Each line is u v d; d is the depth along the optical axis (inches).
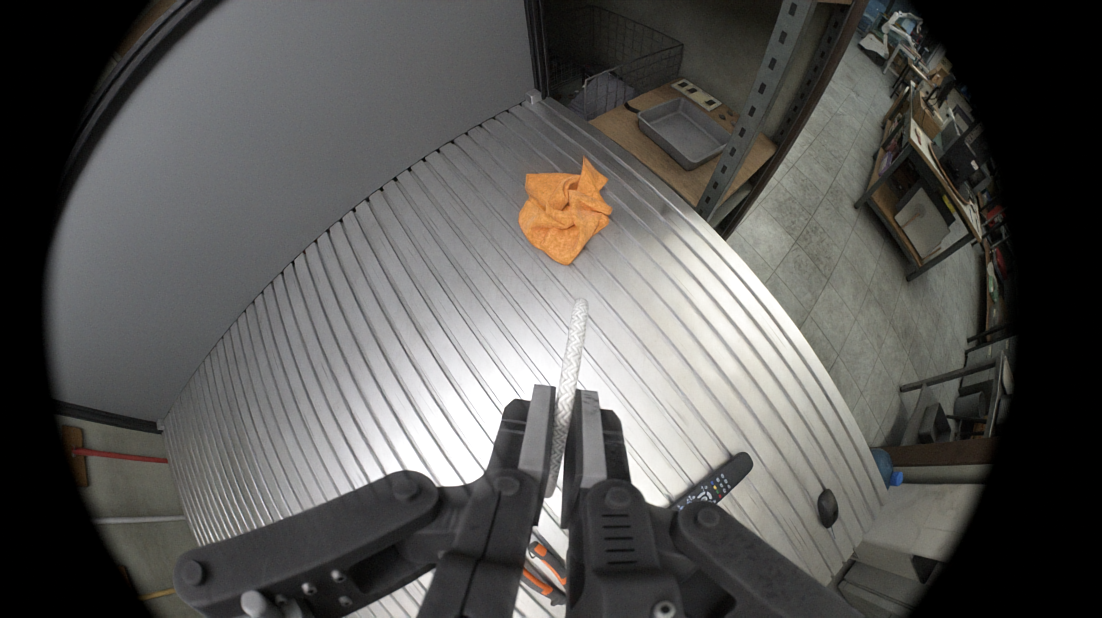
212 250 17.91
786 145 27.57
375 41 15.69
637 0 28.28
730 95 29.76
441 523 2.11
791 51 9.67
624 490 2.28
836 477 15.42
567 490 2.90
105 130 4.88
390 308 22.84
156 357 17.57
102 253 8.51
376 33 15.20
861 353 47.50
